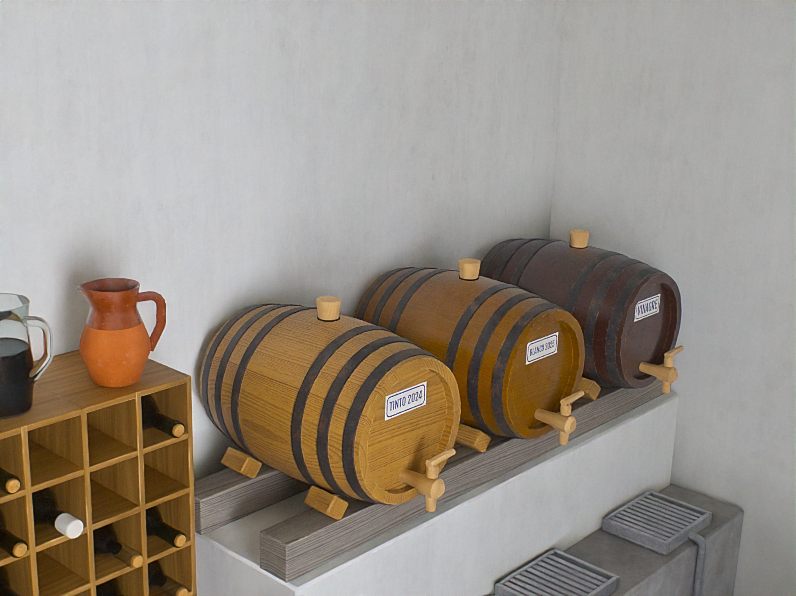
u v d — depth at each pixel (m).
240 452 2.398
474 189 3.078
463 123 2.982
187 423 2.116
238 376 2.305
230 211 2.454
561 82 3.265
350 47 2.615
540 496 2.726
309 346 2.243
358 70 2.651
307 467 2.221
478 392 2.489
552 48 3.205
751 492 3.106
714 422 3.142
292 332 2.292
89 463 1.983
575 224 3.328
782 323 2.949
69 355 2.183
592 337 2.809
